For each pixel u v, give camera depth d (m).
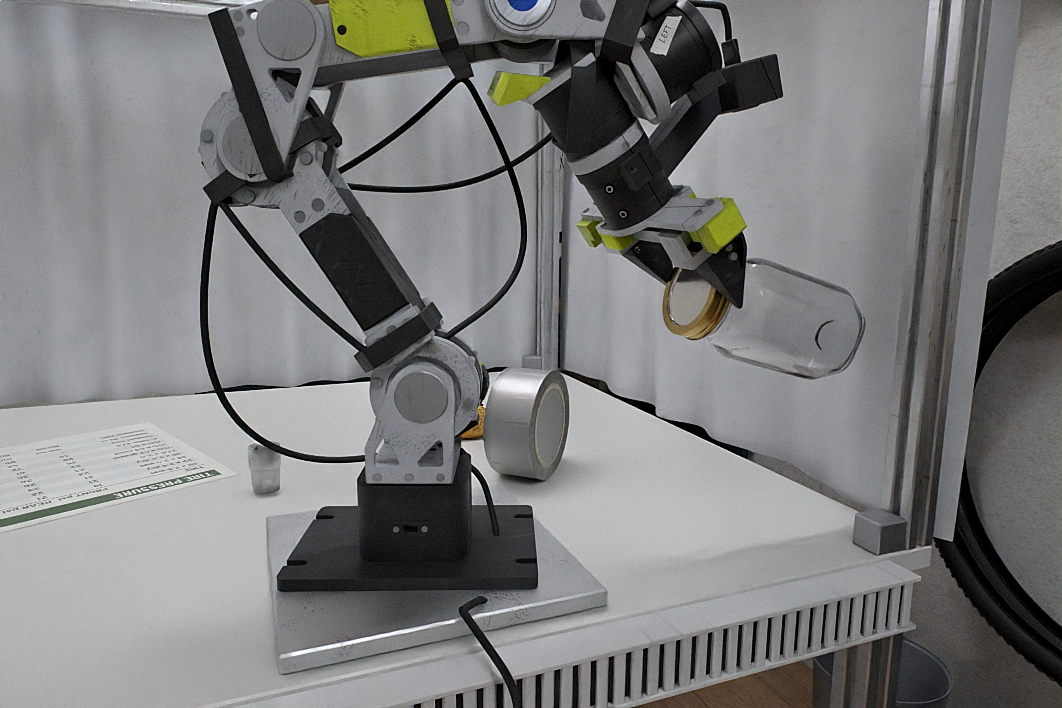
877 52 0.624
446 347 0.496
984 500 1.337
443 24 0.452
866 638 0.534
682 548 0.584
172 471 0.756
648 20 0.489
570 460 0.800
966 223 0.545
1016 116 1.240
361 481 0.509
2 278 1.005
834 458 0.711
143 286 1.078
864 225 0.645
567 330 1.284
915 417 0.565
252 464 0.689
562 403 0.767
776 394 0.805
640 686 0.462
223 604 0.495
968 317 0.575
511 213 1.267
